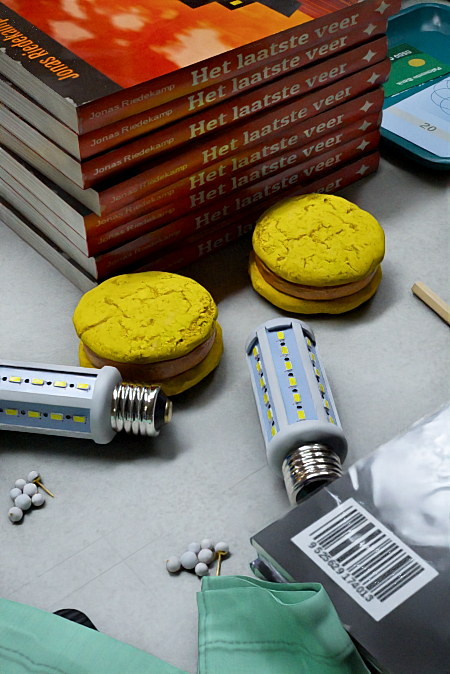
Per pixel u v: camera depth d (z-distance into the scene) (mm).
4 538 461
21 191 601
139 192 541
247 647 407
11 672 405
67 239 579
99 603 435
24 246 620
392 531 398
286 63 573
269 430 479
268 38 548
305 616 355
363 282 564
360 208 644
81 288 586
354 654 356
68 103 500
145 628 426
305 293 557
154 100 522
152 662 408
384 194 655
